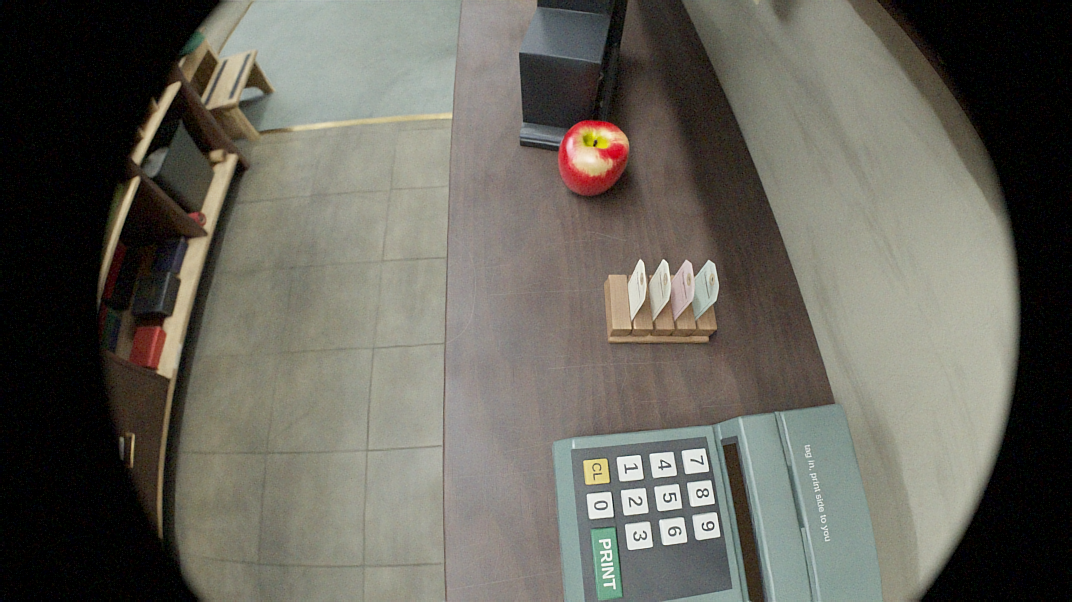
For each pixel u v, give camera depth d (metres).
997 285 0.219
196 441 1.152
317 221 1.492
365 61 1.873
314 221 1.491
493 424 0.369
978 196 0.227
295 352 1.291
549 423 0.372
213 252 1.420
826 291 0.402
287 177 1.570
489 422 0.370
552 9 0.441
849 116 0.344
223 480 1.115
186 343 1.260
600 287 0.430
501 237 0.448
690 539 0.283
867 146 0.328
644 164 0.501
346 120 1.706
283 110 1.725
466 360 0.392
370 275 1.414
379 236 1.478
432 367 1.296
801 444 0.272
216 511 1.077
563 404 0.380
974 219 0.234
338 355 1.295
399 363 1.296
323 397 1.238
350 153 1.631
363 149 1.642
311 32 1.974
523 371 0.390
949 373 0.264
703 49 0.608
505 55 0.574
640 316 0.386
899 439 0.313
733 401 0.389
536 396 0.381
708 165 0.507
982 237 0.229
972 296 0.242
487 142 0.502
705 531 0.281
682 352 0.406
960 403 0.253
